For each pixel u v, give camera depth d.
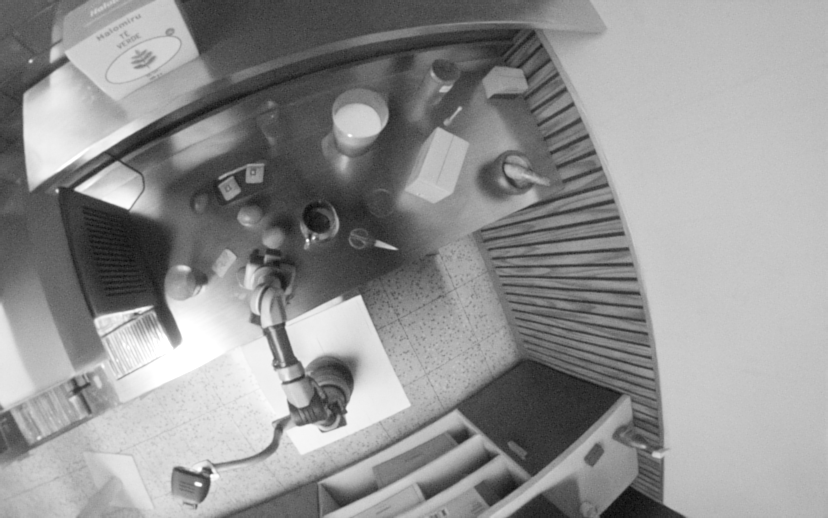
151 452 1.236
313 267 0.800
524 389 1.648
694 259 0.715
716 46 0.406
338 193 0.825
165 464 1.261
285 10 0.351
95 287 0.392
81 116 0.247
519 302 1.812
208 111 0.625
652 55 0.563
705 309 0.723
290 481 1.532
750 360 0.596
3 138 0.213
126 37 0.197
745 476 0.625
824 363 0.366
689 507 0.922
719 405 0.729
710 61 0.439
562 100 0.909
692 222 0.682
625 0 0.531
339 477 1.525
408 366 1.805
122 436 1.172
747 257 0.549
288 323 1.576
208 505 1.329
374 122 0.754
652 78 0.600
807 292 0.402
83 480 0.996
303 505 1.289
